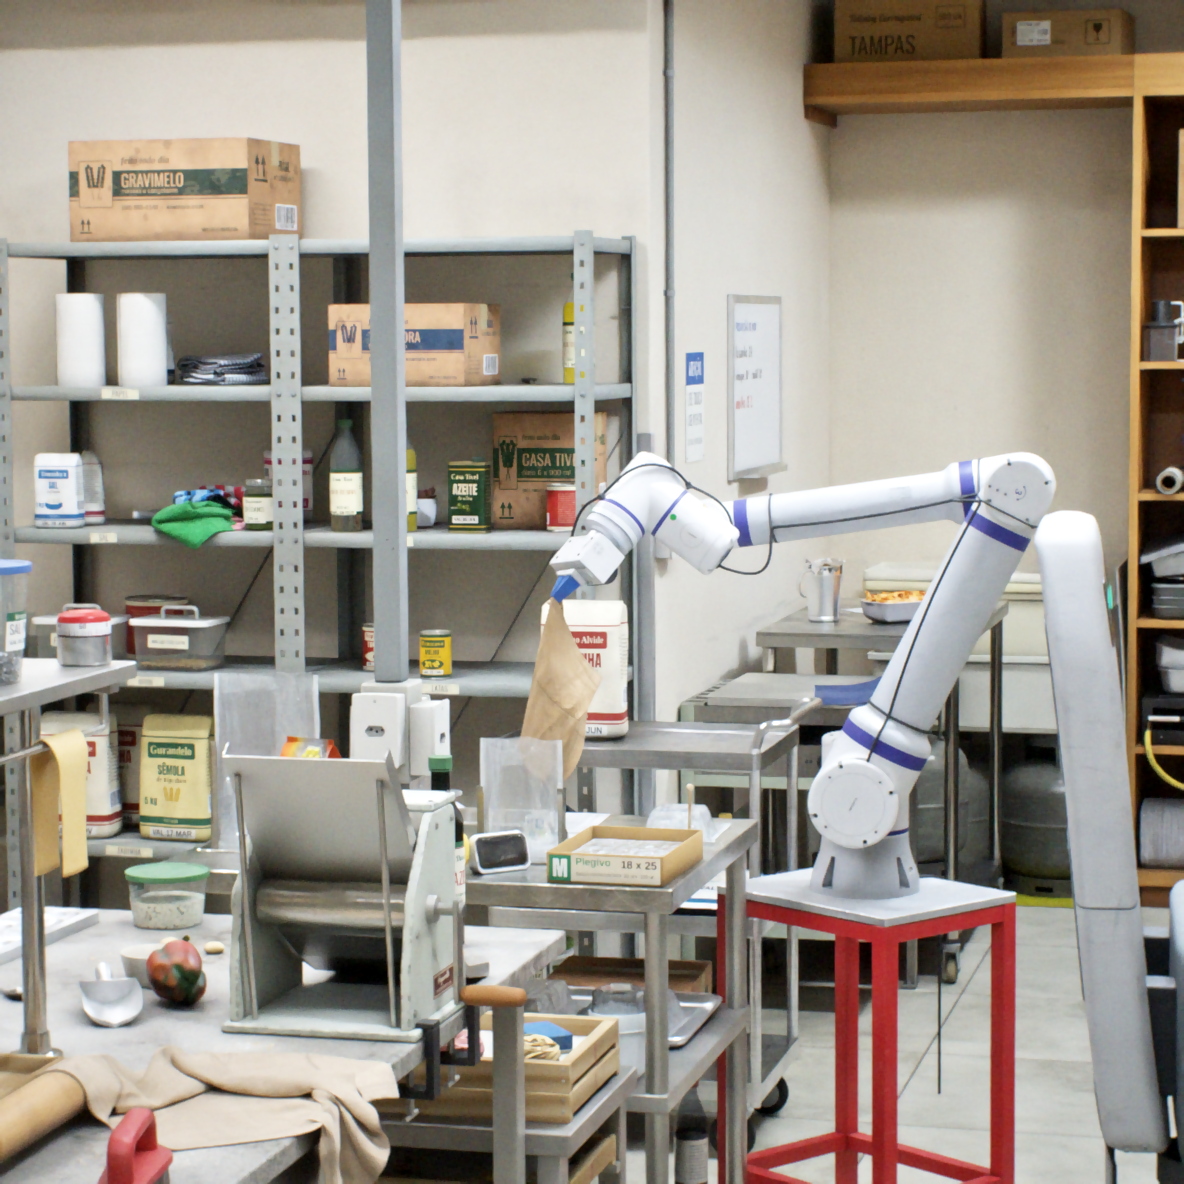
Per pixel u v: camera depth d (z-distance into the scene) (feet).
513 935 13.847
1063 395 30.820
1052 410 30.861
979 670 30.107
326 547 24.380
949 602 16.924
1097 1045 8.683
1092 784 8.569
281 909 12.077
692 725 21.929
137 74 24.434
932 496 17.386
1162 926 28.662
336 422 24.192
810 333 30.285
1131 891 8.611
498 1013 13.861
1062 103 29.780
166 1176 9.836
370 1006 12.246
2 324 23.289
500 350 23.864
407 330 22.582
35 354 24.876
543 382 23.798
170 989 12.361
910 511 17.427
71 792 10.996
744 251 27.029
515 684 22.508
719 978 18.159
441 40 23.764
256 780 11.798
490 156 23.746
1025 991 25.902
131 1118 9.642
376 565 15.645
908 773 17.068
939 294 31.050
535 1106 14.307
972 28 29.496
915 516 17.446
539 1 23.536
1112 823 8.572
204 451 24.574
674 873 15.923
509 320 23.824
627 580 23.695
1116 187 30.504
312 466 23.903
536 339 23.781
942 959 27.222
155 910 14.007
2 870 25.363
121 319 23.360
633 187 23.475
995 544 16.847
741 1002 17.815
